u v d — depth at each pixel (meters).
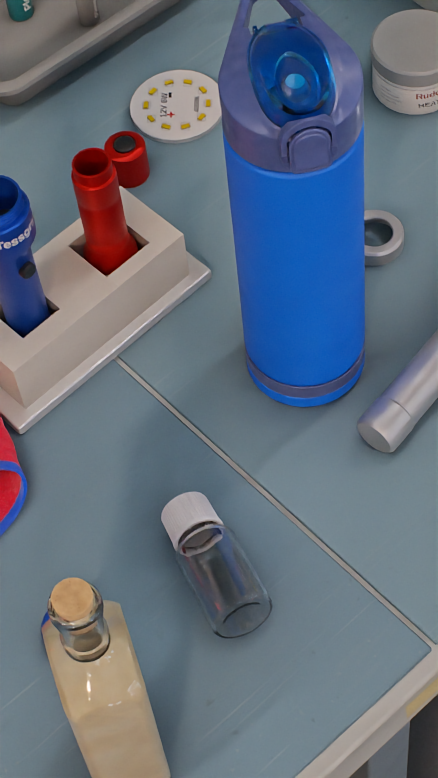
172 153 1.071
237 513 0.919
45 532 0.923
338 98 0.760
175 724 0.854
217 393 0.965
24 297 0.920
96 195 0.915
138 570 0.905
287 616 0.882
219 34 1.127
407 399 0.920
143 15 1.123
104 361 0.977
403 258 1.008
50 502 0.934
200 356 0.980
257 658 0.870
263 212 0.807
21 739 0.856
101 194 0.915
